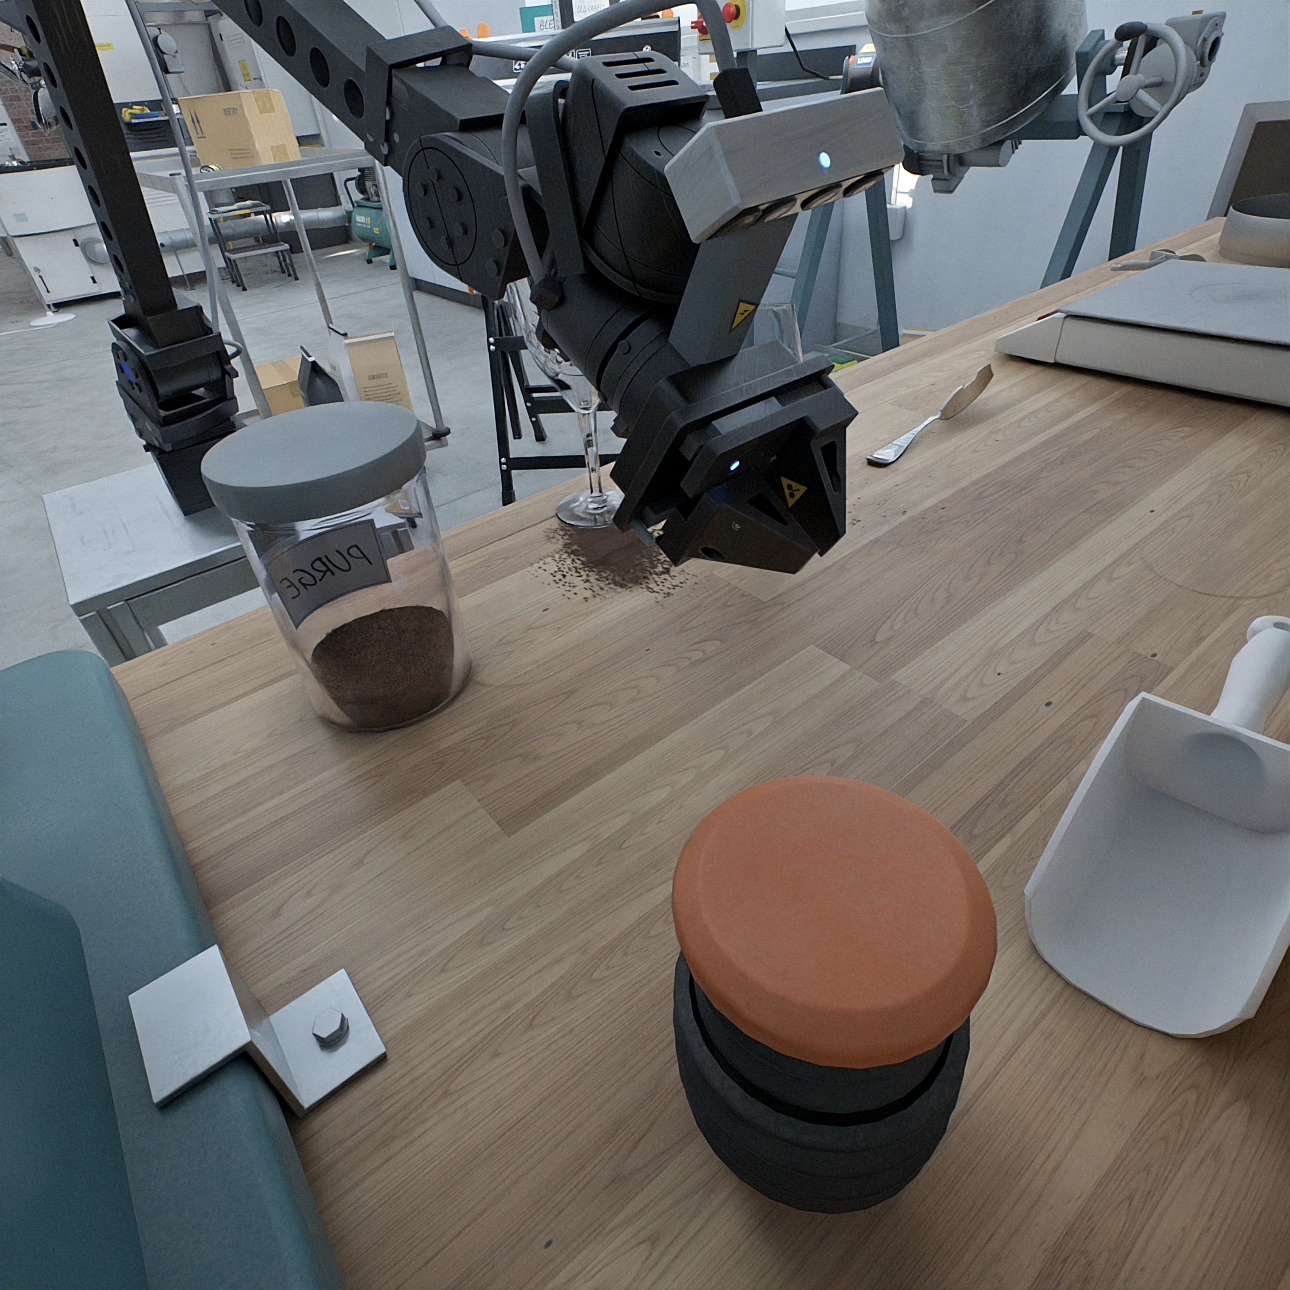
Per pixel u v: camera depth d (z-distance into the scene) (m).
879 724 0.368
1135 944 0.268
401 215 4.301
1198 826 0.304
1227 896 0.279
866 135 0.260
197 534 0.779
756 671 0.407
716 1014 0.178
